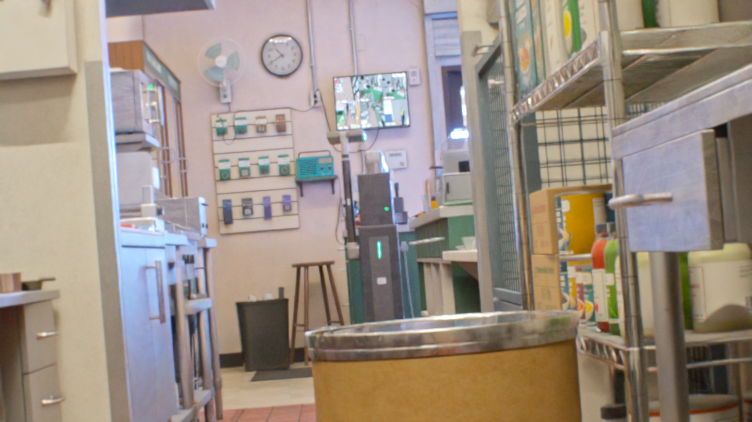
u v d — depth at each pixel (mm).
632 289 2097
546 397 2350
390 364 2315
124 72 7785
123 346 4427
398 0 12373
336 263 12314
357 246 9355
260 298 12292
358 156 12337
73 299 4428
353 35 12333
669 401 1998
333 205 12323
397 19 12369
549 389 2356
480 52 3997
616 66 2103
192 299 7543
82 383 4423
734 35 2256
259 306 11601
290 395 9331
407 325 2529
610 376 3008
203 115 12311
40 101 4437
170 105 11583
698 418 2207
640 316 2099
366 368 2334
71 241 4431
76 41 4444
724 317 2259
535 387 2337
